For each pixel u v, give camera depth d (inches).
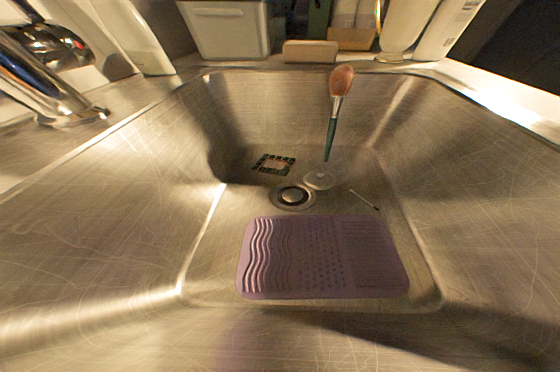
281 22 40.31
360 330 5.28
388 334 5.06
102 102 6.75
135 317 5.23
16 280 3.55
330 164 13.92
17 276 3.57
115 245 5.39
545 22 63.96
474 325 5.59
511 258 5.53
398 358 3.82
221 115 11.99
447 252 7.72
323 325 5.59
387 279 7.89
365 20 14.23
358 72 10.40
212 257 8.65
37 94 4.59
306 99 11.98
